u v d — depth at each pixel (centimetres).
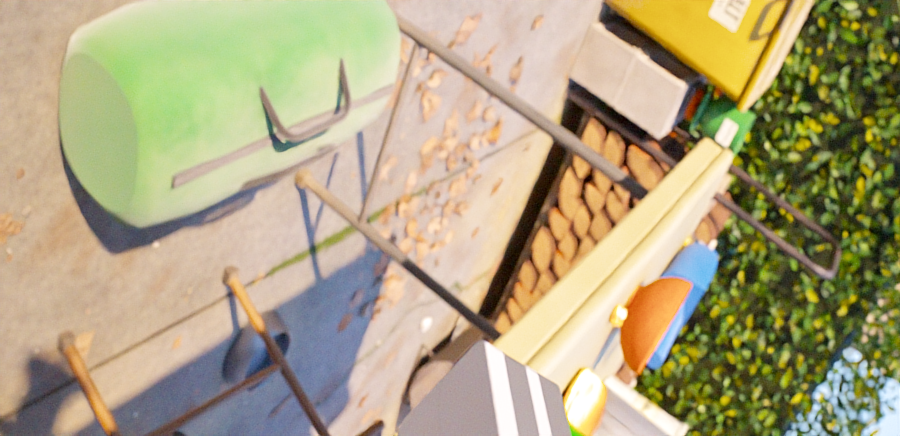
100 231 123.0
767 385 342.3
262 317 183.3
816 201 311.8
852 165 300.4
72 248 119.2
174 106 90.9
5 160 99.0
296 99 107.6
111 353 141.8
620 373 315.0
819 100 301.4
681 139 307.7
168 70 91.2
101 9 100.6
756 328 338.9
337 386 253.1
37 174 105.4
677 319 112.8
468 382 10.4
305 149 116.5
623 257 89.9
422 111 200.8
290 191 167.6
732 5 246.9
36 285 115.9
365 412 292.5
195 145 94.4
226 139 98.3
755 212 317.7
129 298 138.5
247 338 179.8
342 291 217.5
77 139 98.0
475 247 298.9
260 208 161.0
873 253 300.4
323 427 156.9
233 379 182.3
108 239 125.7
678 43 260.2
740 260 335.5
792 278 324.9
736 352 339.5
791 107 299.6
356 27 116.1
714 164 118.0
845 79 287.0
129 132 90.8
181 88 91.6
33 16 91.6
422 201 231.9
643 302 93.9
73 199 114.1
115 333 139.9
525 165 297.7
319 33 110.3
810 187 308.5
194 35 95.9
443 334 325.0
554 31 249.4
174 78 91.3
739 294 335.0
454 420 10.3
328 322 220.5
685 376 362.9
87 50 91.6
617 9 270.1
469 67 137.4
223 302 167.5
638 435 103.1
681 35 258.9
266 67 101.8
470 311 152.1
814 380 330.4
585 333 77.7
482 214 285.1
